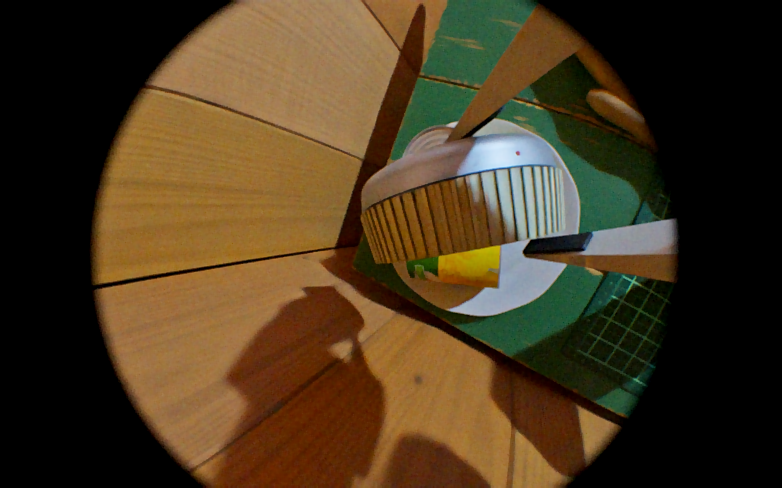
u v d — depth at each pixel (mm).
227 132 254
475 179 84
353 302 360
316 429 173
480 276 258
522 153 86
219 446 137
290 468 141
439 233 91
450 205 87
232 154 271
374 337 303
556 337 297
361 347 278
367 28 343
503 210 84
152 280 243
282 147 324
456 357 323
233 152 271
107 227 188
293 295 323
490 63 292
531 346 311
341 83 356
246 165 292
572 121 263
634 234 77
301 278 371
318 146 377
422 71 330
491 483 171
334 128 388
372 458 167
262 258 404
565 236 104
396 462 169
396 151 361
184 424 137
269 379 198
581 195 269
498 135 87
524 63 57
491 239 86
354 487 144
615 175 250
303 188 390
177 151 220
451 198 87
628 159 242
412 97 341
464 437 209
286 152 333
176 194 237
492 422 235
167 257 254
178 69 184
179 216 249
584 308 280
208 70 208
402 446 183
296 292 332
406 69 472
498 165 84
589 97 234
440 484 162
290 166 350
